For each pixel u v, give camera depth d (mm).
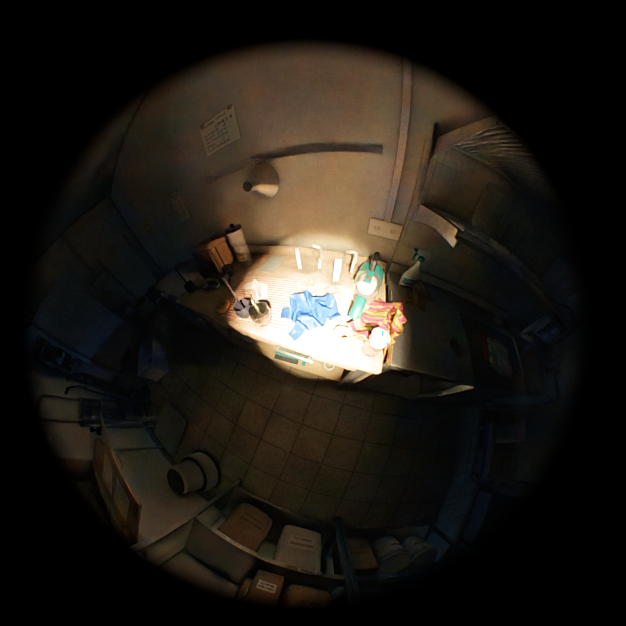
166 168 370
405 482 597
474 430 637
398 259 656
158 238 1136
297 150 348
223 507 515
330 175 429
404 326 514
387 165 303
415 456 724
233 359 1437
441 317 518
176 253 1332
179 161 351
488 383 293
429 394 740
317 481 744
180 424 937
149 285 1842
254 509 484
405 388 950
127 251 1158
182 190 567
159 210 734
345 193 485
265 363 1395
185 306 734
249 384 1277
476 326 459
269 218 723
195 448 868
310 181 479
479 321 472
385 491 592
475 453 478
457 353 408
